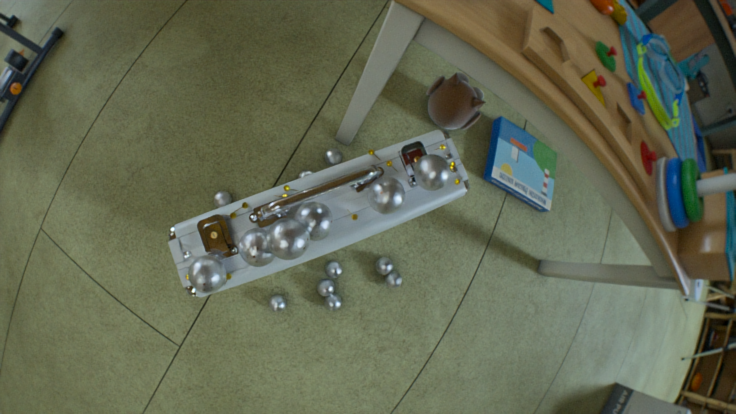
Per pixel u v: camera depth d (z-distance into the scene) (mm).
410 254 680
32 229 716
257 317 672
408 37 286
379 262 649
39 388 646
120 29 794
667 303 574
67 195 725
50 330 674
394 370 642
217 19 781
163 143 733
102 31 798
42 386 647
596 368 586
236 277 320
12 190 736
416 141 323
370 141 718
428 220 689
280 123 730
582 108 201
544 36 211
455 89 588
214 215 318
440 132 336
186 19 786
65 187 728
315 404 637
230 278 314
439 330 651
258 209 325
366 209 326
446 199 326
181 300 681
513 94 267
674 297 571
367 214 326
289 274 683
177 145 731
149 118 744
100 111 755
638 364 553
